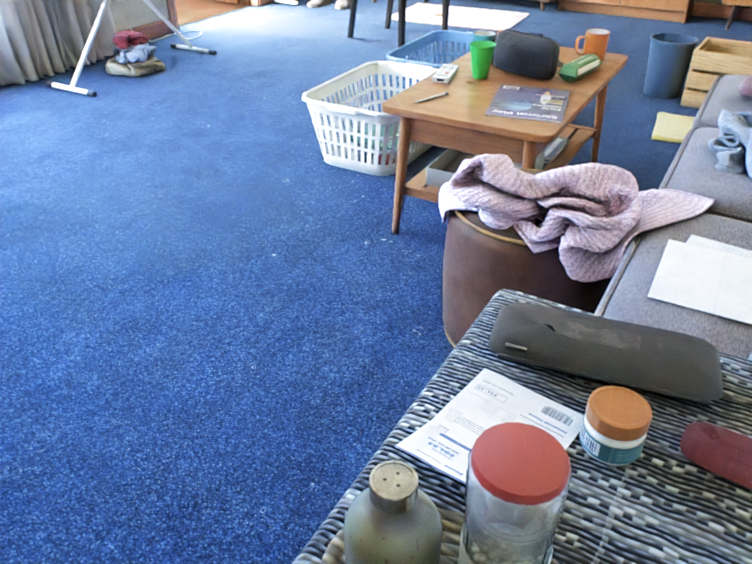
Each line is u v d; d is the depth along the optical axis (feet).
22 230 7.200
